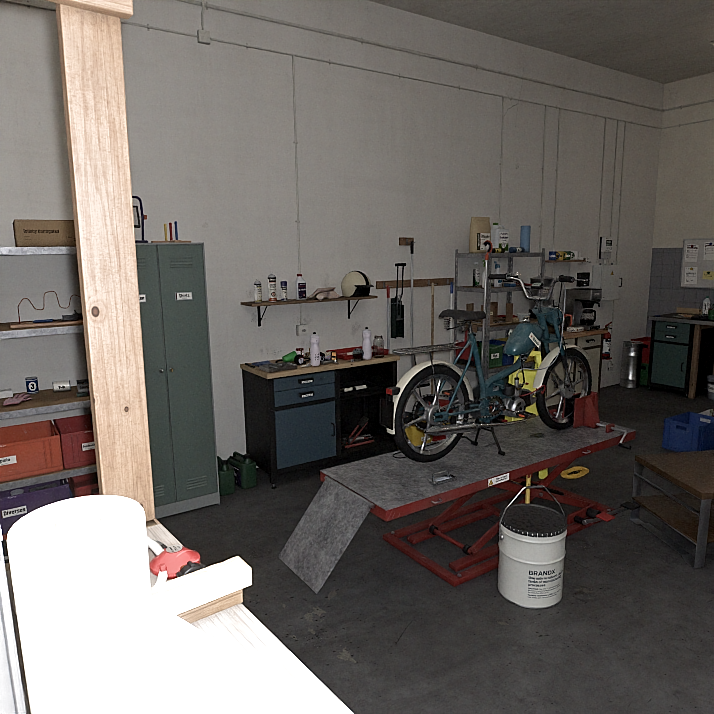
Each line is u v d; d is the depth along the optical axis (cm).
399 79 493.6
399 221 515.4
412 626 268.8
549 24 519.5
